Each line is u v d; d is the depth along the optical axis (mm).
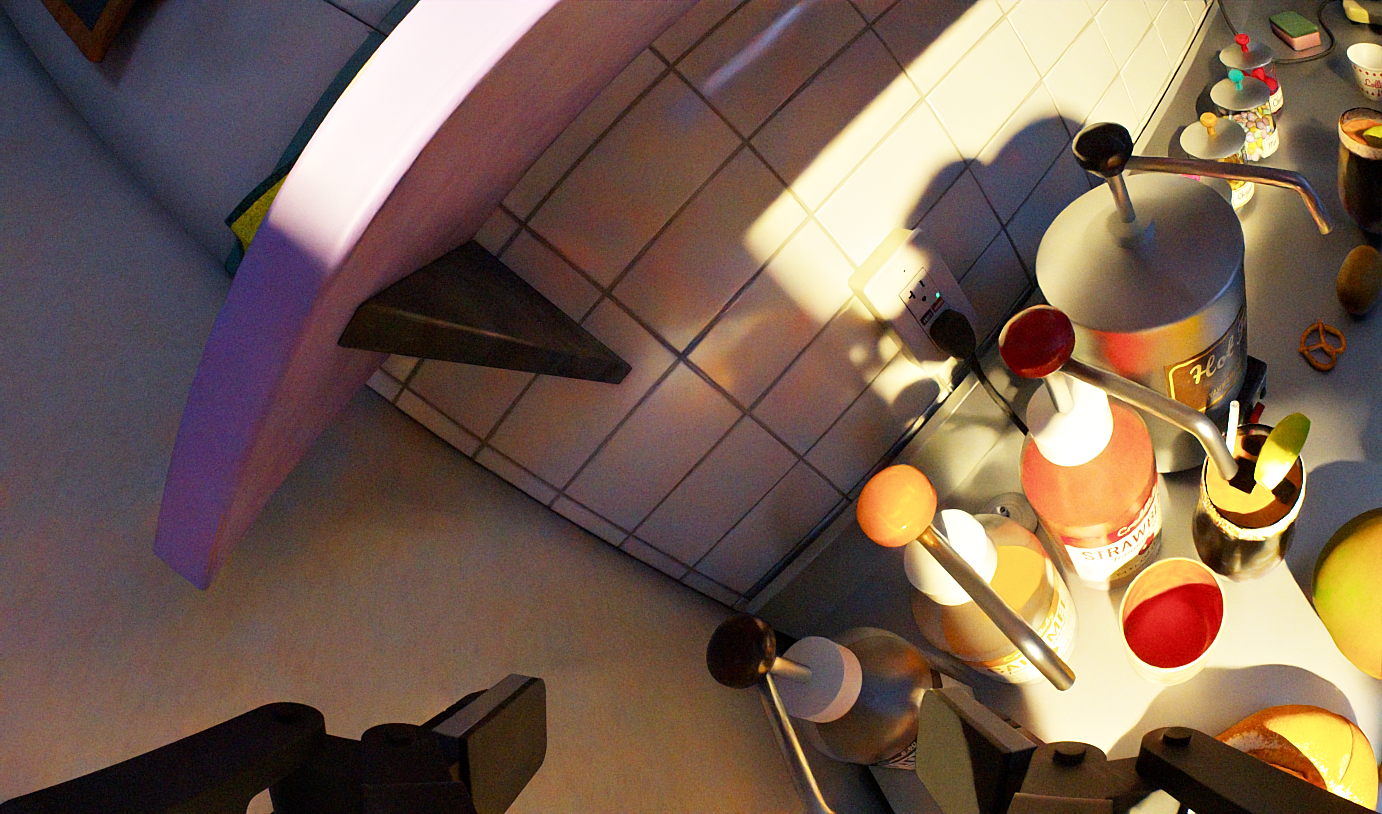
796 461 471
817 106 352
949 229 422
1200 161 167
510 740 76
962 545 257
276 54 231
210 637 120
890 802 337
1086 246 289
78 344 123
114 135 190
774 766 328
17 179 91
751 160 357
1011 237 444
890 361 460
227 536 109
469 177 152
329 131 79
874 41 339
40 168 113
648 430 419
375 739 52
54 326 109
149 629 97
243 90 232
